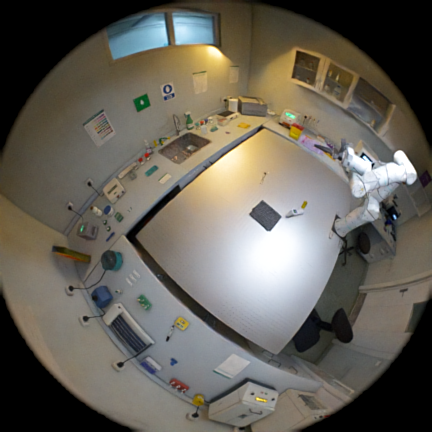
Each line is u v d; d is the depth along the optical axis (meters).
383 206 0.958
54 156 0.475
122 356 0.483
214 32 0.461
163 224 0.947
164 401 0.280
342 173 1.165
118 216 0.965
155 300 0.744
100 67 0.269
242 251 0.864
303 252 0.842
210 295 0.761
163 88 0.852
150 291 0.767
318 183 1.082
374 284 1.039
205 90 1.185
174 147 1.419
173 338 0.642
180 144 1.454
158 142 1.308
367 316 0.828
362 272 1.471
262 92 1.487
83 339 0.345
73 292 0.552
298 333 1.179
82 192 0.919
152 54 0.455
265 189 1.046
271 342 0.613
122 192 1.047
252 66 1.133
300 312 0.680
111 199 0.994
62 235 0.854
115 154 1.013
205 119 1.401
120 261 0.813
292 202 0.998
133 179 1.136
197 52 0.655
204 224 0.941
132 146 1.113
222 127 1.428
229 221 0.946
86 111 0.492
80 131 0.568
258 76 1.256
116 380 0.251
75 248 0.868
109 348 0.462
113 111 0.693
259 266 0.823
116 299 0.727
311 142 1.263
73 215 0.930
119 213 0.978
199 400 0.351
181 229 0.930
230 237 0.902
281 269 0.807
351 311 1.231
